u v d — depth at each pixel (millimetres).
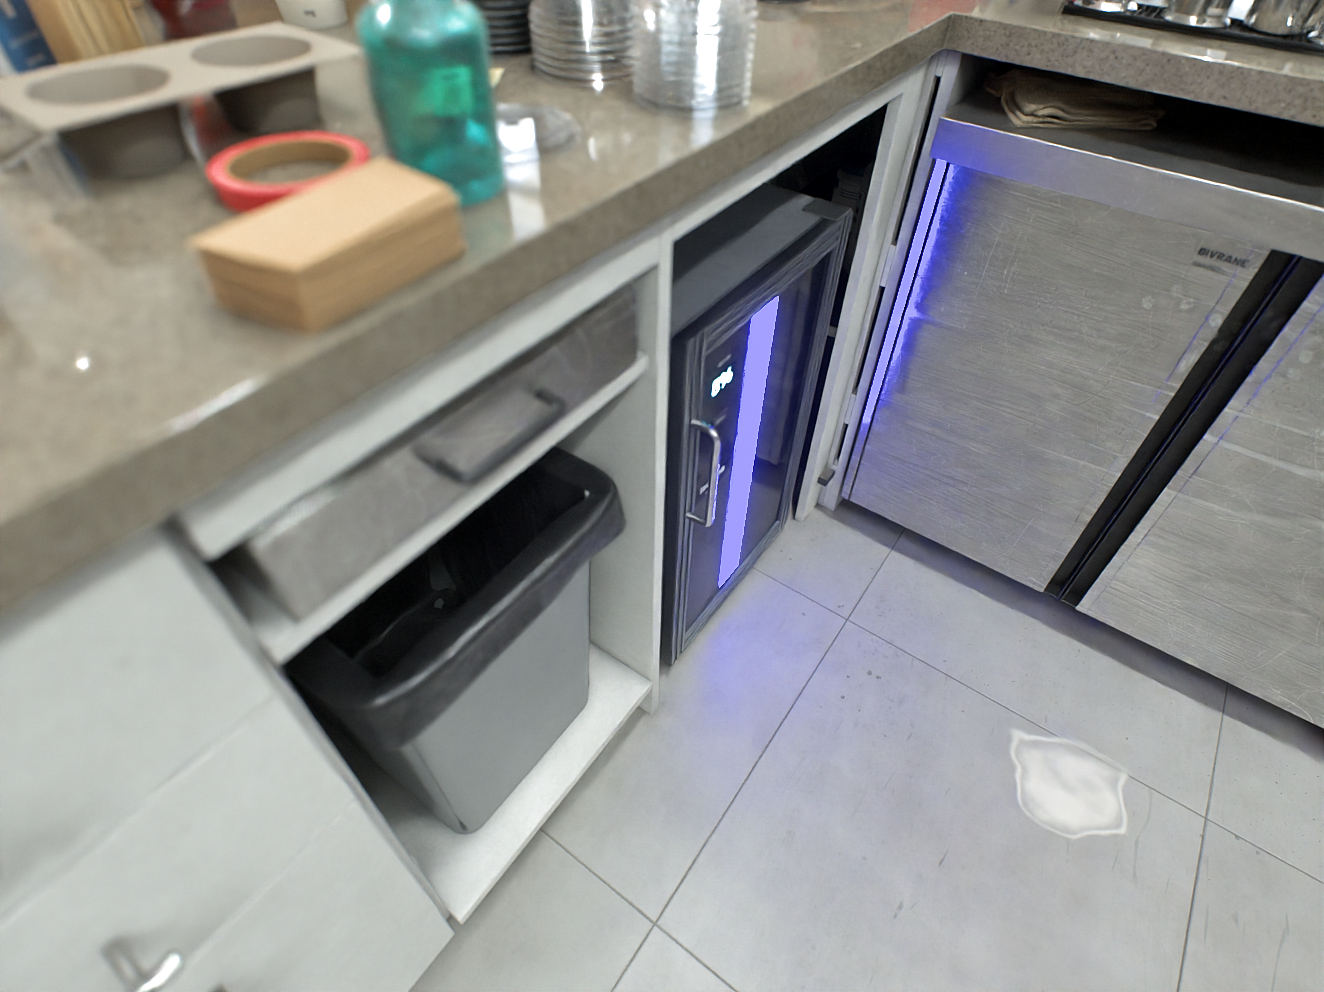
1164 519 1058
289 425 348
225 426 321
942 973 935
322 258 337
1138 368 958
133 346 340
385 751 616
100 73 488
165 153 479
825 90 670
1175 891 1013
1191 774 1133
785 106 620
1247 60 754
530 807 961
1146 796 1106
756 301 836
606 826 1049
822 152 1918
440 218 388
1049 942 963
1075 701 1215
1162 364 938
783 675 1232
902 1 893
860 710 1191
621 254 549
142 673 363
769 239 905
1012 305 1007
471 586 1072
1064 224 910
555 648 863
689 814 1065
